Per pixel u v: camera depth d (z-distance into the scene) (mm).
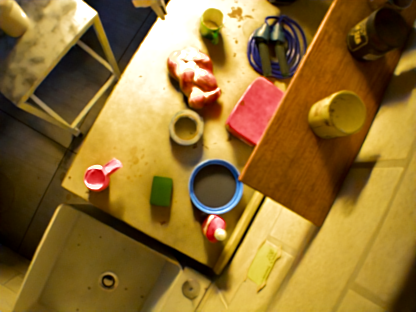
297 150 689
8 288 1468
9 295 1416
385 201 548
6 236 1872
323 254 647
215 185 1163
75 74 1914
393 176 560
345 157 708
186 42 1136
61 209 1145
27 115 1873
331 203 706
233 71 1167
